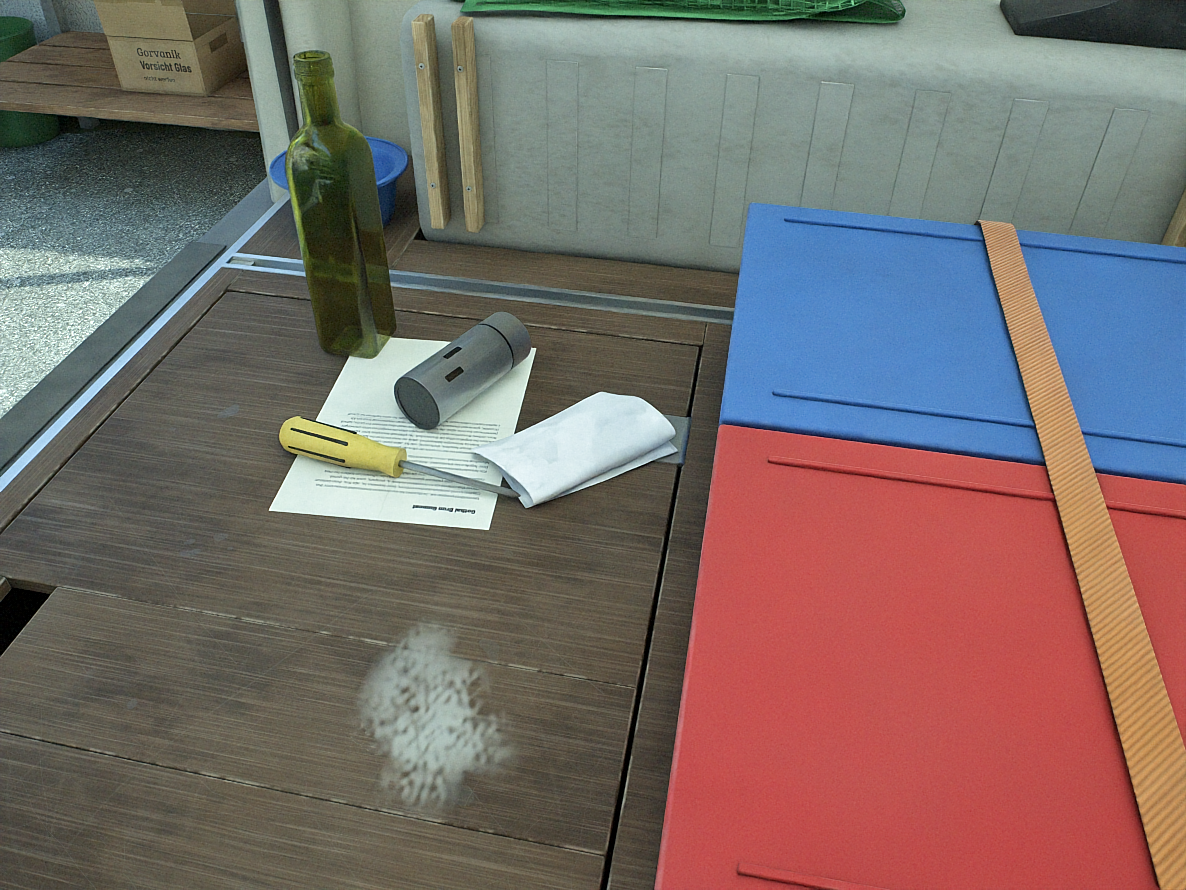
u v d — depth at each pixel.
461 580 0.649
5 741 0.546
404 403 0.770
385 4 1.094
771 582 0.462
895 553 0.478
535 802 0.523
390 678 0.585
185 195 2.362
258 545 0.671
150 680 0.581
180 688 0.577
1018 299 0.664
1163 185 0.838
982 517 0.499
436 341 0.874
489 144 0.939
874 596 0.455
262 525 0.687
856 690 0.413
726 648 0.430
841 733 0.397
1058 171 0.849
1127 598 0.450
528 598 0.637
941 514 0.500
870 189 0.895
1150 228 0.865
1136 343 0.630
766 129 0.878
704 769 0.383
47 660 0.591
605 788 0.530
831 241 0.735
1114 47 0.824
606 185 0.945
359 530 0.684
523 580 0.649
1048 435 0.546
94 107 2.096
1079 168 0.844
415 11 0.891
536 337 0.882
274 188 1.158
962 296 0.674
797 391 0.583
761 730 0.397
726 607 0.449
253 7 1.025
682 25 0.855
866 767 0.384
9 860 0.491
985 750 0.391
